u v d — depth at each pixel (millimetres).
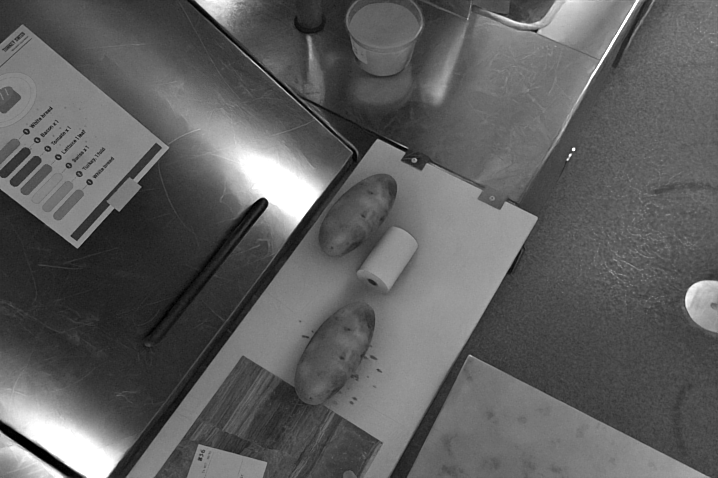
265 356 877
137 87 882
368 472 810
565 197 2069
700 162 2121
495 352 1848
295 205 946
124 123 867
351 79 1101
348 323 832
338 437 828
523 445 790
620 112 2212
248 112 940
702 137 2164
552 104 1074
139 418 817
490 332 1874
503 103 1076
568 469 778
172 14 918
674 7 2421
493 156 1030
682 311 1897
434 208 975
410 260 937
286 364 871
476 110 1070
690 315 1890
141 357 830
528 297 1921
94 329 813
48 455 848
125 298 833
